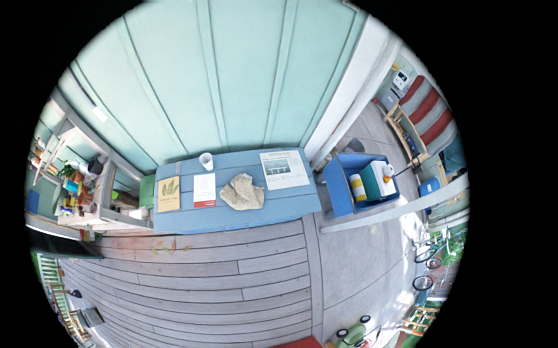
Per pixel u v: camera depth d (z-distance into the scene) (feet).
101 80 0.662
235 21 0.655
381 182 3.048
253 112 2.373
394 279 3.598
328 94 1.838
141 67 0.903
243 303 3.771
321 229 4.362
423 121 0.653
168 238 4.309
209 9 0.402
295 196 2.887
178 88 1.546
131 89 1.178
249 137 3.104
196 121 2.351
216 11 0.456
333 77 1.439
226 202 2.835
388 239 4.245
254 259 4.198
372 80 1.116
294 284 3.949
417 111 0.694
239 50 1.127
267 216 2.768
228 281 3.986
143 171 3.490
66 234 2.134
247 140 3.203
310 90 1.843
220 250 4.259
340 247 4.260
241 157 3.119
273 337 3.329
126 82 1.009
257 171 3.027
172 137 2.546
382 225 4.444
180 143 2.797
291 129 2.937
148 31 0.414
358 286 3.762
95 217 1.646
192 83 1.536
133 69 0.874
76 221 1.578
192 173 3.008
